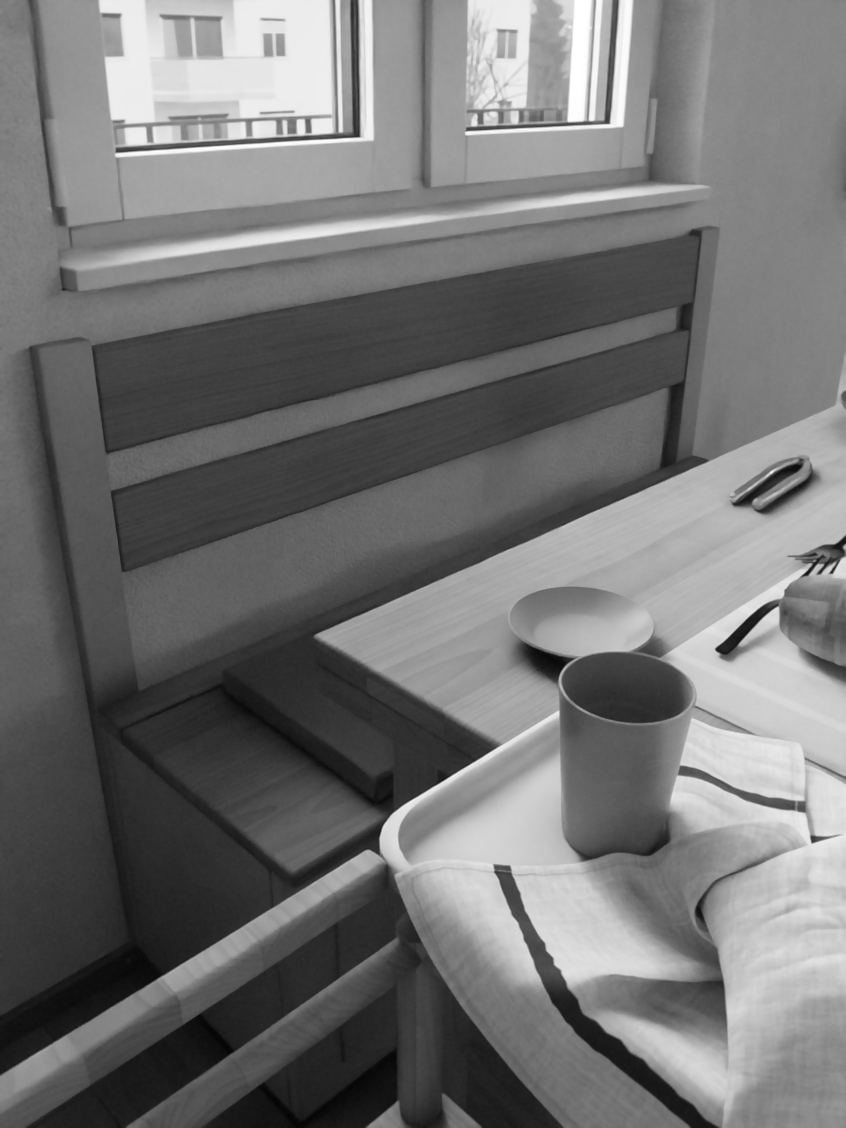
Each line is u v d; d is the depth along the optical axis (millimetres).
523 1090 1290
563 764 569
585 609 856
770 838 527
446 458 1544
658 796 554
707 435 2128
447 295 1434
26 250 1034
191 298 1185
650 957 497
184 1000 477
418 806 598
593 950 511
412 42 1404
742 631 818
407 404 1488
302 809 1079
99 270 1064
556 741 675
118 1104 1265
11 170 997
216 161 1237
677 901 543
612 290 1695
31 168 1010
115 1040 454
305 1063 1148
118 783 1268
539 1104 1272
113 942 1427
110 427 1137
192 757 1158
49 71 1066
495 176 1572
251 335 1228
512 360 1618
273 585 1421
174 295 1169
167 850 1217
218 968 490
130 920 1406
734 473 1158
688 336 1904
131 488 1187
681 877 533
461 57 1448
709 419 2112
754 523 1034
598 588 905
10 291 1036
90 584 1182
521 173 1609
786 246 2106
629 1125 455
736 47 1763
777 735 707
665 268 1781
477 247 1482
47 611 1187
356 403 1418
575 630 831
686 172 1818
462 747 730
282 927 514
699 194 1775
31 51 1065
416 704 754
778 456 1210
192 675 1311
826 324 2351
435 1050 596
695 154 1795
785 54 1876
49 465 1118
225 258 1165
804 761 683
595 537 1001
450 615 860
